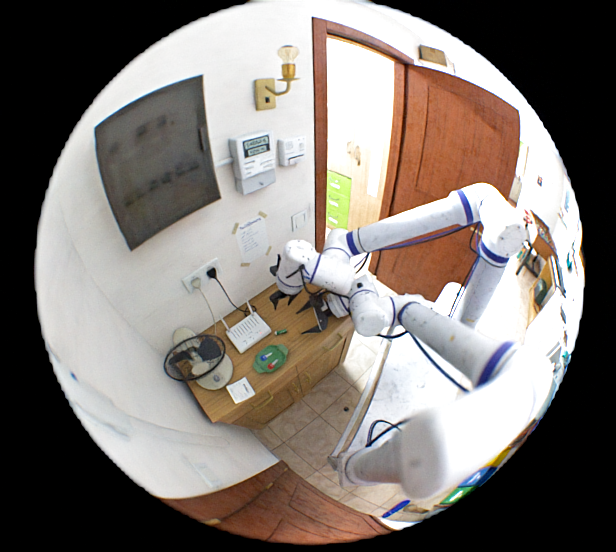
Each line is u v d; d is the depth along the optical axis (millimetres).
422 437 126
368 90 1314
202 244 683
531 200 1996
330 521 341
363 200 2124
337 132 1847
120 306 520
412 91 892
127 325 545
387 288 2115
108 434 104
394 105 1093
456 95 682
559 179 943
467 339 310
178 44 170
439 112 866
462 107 715
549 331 868
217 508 147
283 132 650
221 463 419
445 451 88
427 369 917
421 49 637
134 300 561
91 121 143
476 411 109
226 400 677
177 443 321
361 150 1790
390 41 544
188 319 793
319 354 979
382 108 1357
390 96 1225
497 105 481
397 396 842
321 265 677
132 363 420
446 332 379
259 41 332
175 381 689
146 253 535
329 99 1639
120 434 136
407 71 814
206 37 212
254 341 834
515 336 1520
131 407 260
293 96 572
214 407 650
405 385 876
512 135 537
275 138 645
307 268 675
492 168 810
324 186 940
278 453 1104
